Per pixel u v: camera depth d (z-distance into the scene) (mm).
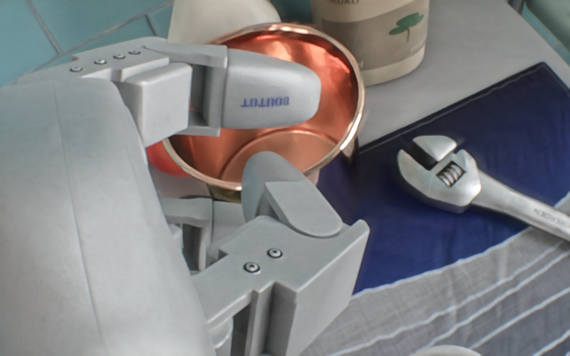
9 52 338
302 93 158
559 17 432
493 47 403
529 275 301
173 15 312
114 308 68
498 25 415
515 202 318
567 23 424
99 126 92
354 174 299
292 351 114
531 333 281
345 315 309
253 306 102
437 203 328
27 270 67
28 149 81
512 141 353
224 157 367
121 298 70
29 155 80
